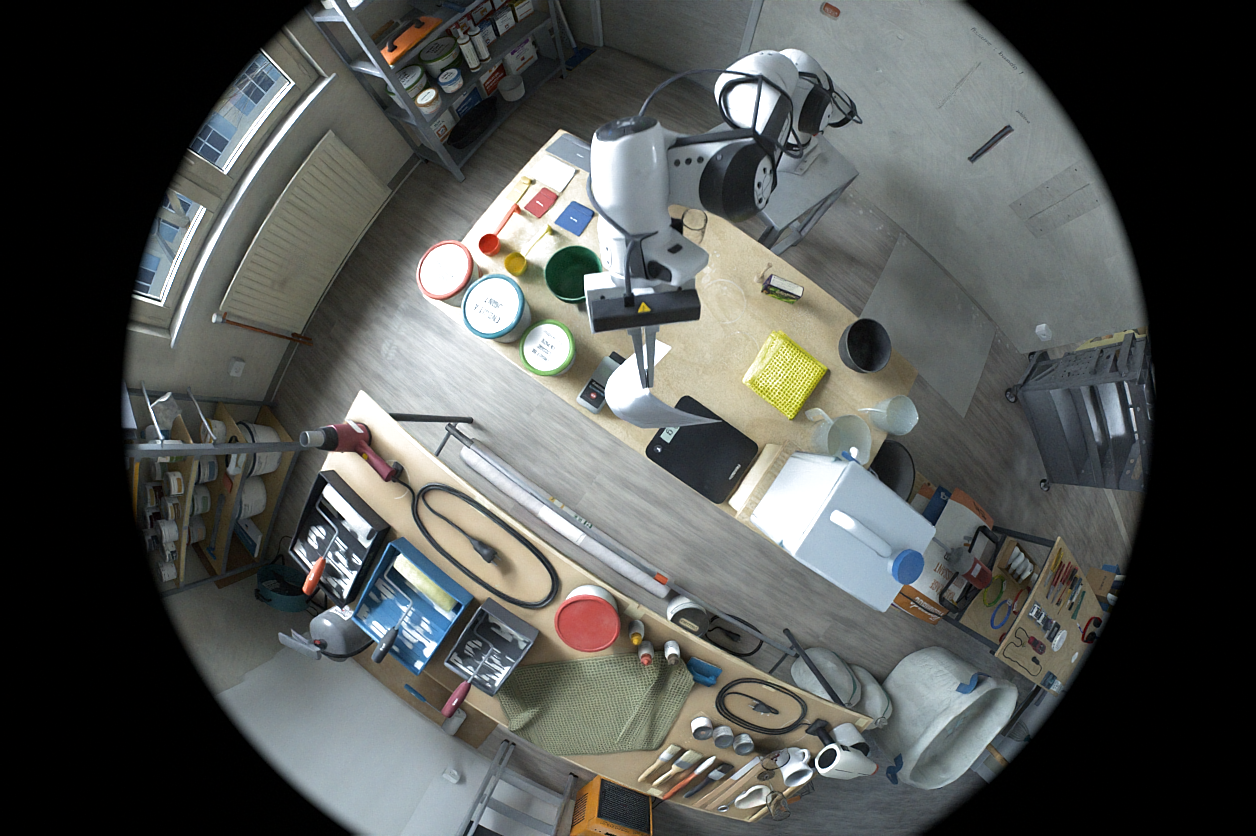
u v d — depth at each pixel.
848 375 1.046
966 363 1.837
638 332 0.609
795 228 1.723
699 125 1.890
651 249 0.487
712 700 0.982
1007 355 1.835
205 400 1.255
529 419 1.819
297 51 0.776
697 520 1.798
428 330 1.839
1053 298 1.315
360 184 1.500
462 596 0.958
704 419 0.830
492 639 0.972
